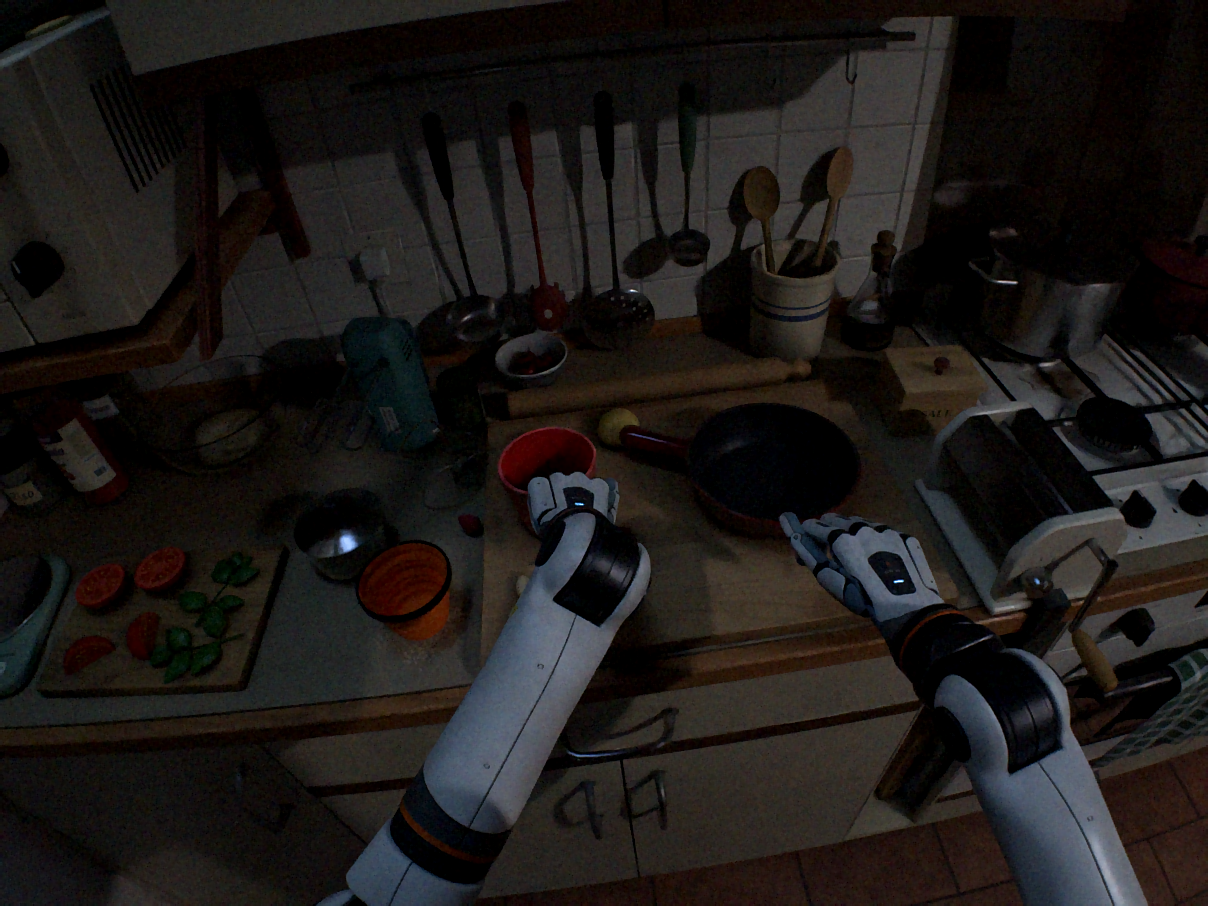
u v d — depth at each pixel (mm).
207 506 880
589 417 927
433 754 438
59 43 477
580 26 504
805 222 990
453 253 958
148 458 963
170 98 494
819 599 690
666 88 841
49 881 839
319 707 659
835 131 902
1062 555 631
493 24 496
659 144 890
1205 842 1217
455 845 409
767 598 695
